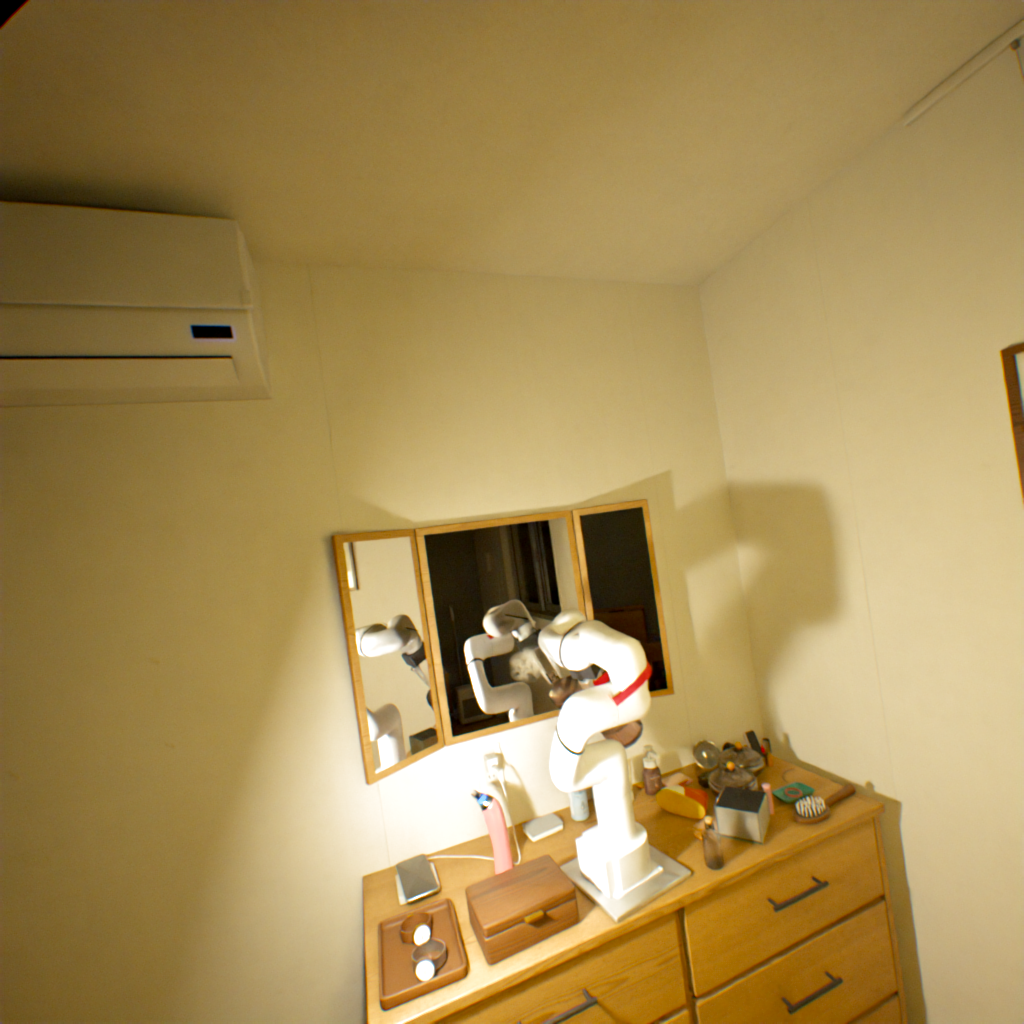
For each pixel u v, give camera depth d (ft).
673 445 5.232
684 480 5.253
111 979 3.394
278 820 3.796
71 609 3.444
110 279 2.977
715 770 4.473
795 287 4.365
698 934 3.335
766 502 4.980
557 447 4.778
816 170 3.839
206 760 3.661
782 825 3.854
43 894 3.300
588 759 3.418
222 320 3.231
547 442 4.746
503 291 4.685
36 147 2.727
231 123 2.764
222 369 3.347
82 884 3.374
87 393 3.351
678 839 3.872
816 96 3.142
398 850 4.076
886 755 4.122
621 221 4.140
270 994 3.709
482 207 3.735
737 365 5.100
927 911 3.962
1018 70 2.826
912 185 3.427
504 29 2.470
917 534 3.685
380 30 2.393
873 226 3.697
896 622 3.911
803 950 3.628
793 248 4.333
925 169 3.344
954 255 3.255
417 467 4.318
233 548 3.805
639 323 5.181
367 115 2.834
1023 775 3.258
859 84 3.095
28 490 3.403
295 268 4.073
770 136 3.424
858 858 3.863
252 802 3.745
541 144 3.218
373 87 2.673
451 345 4.484
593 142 3.261
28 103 2.471
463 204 3.673
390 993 2.815
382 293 4.302
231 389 3.639
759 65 2.867
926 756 3.821
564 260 4.608
